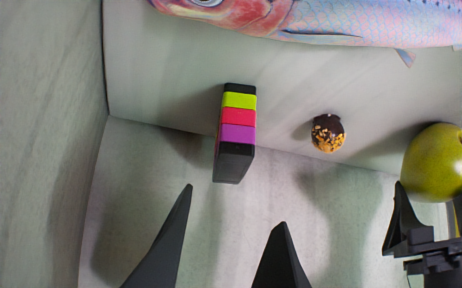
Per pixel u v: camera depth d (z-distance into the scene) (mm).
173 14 92
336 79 174
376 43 100
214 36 146
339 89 184
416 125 220
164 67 173
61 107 112
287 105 210
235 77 181
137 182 239
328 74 170
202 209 253
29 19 59
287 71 171
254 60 164
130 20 134
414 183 206
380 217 333
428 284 155
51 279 115
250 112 179
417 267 168
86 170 193
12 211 71
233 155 167
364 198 333
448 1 77
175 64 170
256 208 273
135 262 212
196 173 264
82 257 195
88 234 205
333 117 216
